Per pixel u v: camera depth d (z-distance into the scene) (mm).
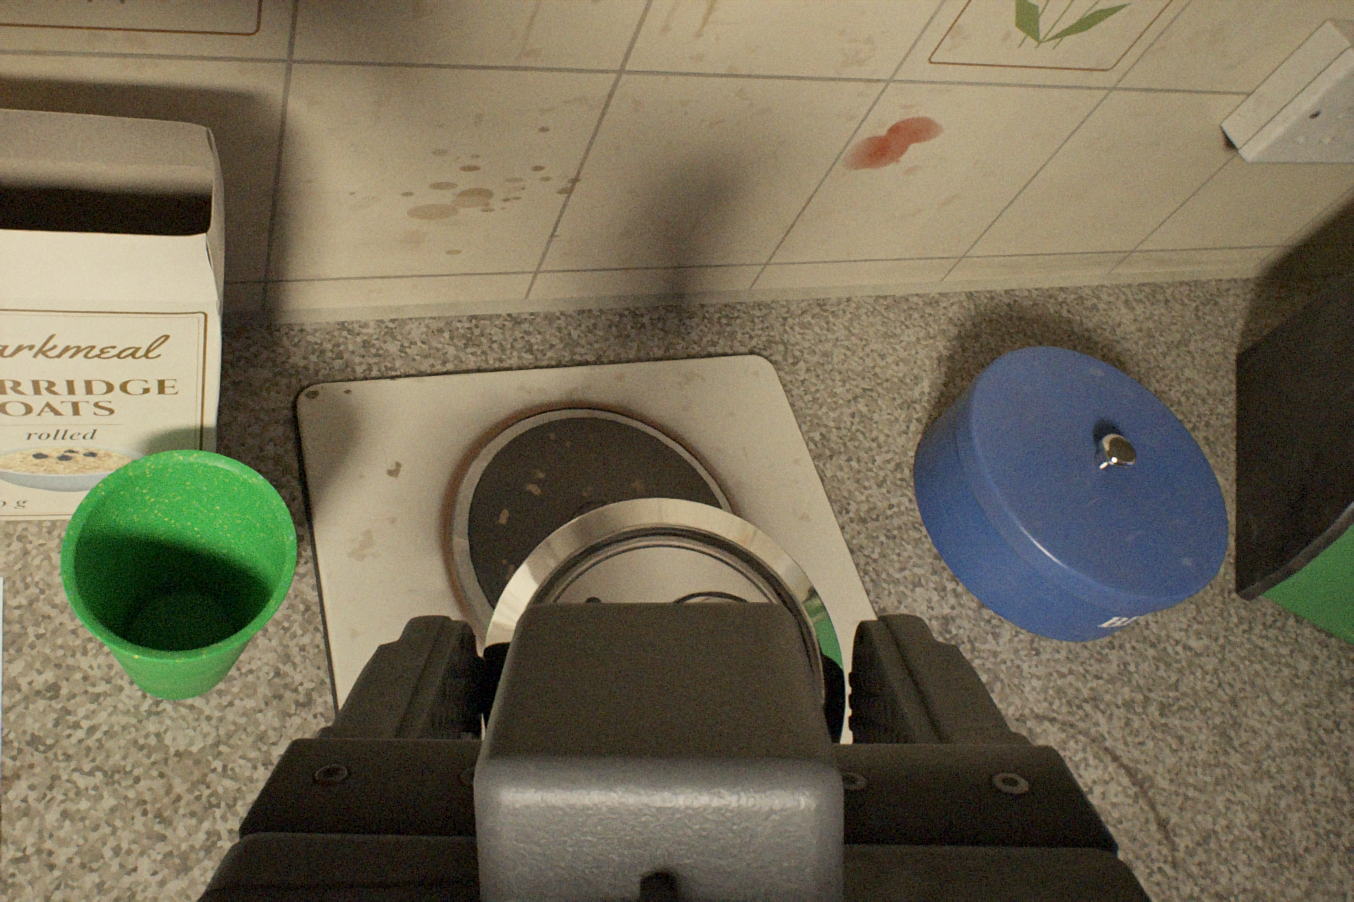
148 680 444
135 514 447
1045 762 129
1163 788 589
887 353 718
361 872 114
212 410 458
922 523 647
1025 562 585
